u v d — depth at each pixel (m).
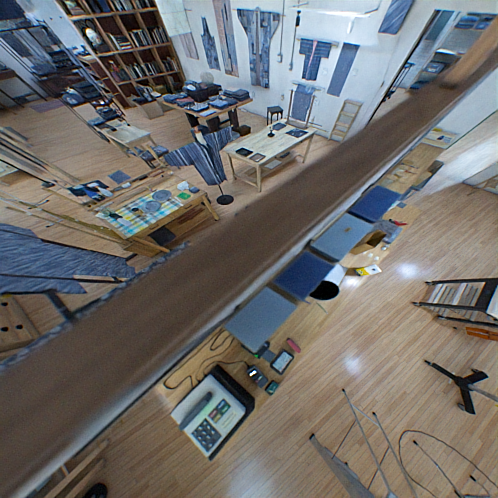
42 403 0.180
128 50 4.094
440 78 0.593
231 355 1.232
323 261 0.781
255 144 2.729
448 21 4.120
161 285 0.241
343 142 0.409
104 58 4.179
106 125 3.132
